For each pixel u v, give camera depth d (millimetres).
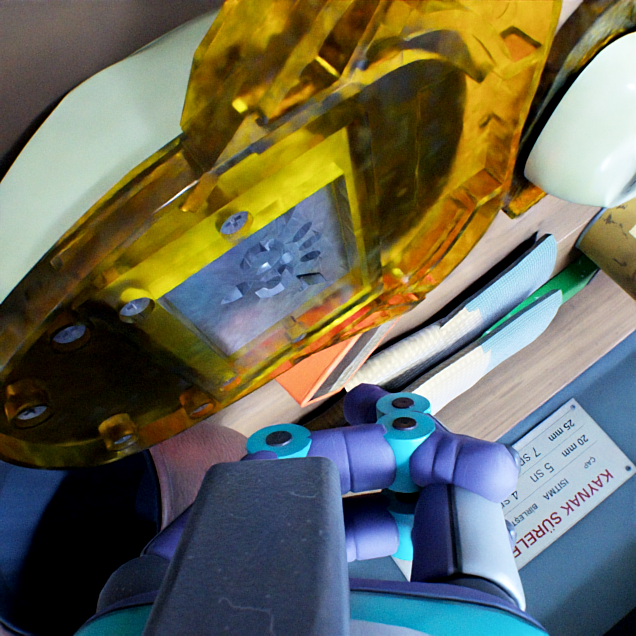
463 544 81
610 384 542
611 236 392
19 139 89
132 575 72
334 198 90
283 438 107
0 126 85
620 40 168
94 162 71
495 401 529
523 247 344
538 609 468
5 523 154
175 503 132
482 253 300
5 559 149
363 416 144
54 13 76
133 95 75
